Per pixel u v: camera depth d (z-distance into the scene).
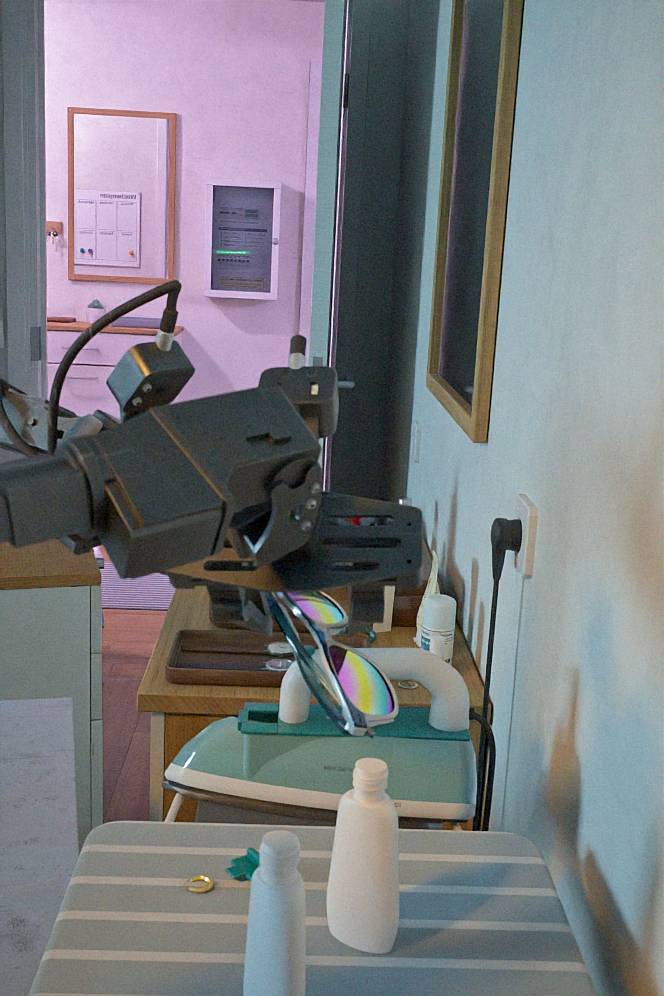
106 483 0.484
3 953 0.889
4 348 3.224
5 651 1.879
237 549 0.588
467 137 1.758
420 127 2.618
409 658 0.981
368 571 0.626
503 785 1.318
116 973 0.735
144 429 0.508
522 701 1.233
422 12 2.687
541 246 1.234
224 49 4.663
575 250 1.080
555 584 1.103
